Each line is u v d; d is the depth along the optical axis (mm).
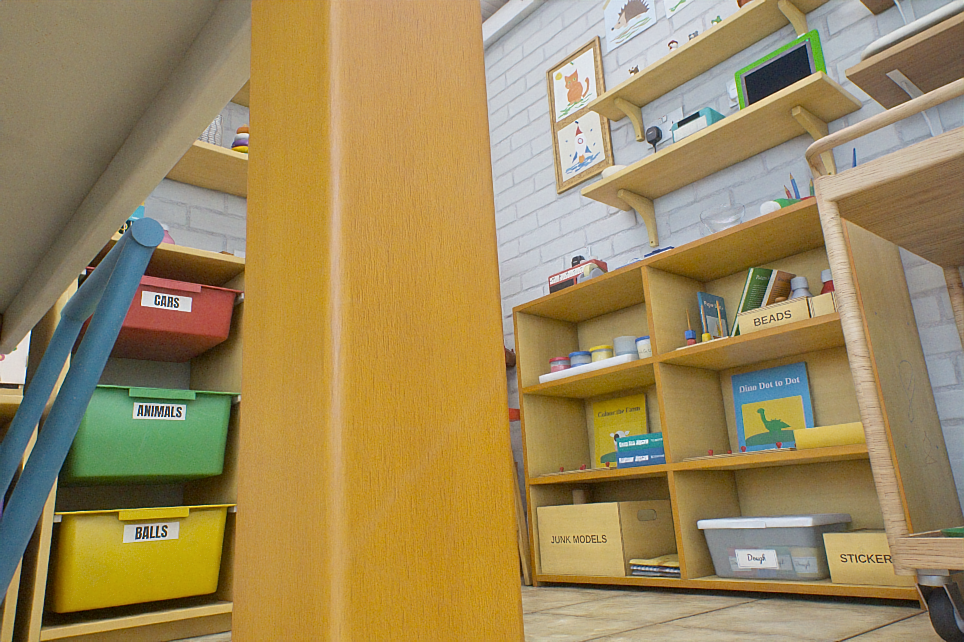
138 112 441
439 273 150
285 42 164
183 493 1944
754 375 1941
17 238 613
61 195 541
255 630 137
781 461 1626
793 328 1588
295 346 140
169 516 1545
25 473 503
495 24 3002
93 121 448
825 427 1522
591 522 1971
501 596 140
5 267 675
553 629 1331
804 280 1814
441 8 170
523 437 2191
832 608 1403
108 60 392
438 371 143
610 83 2517
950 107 1686
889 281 1623
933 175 1125
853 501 1724
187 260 1742
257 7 181
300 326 140
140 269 583
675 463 1771
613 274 2002
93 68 398
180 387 2009
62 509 1758
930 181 1146
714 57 2148
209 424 1663
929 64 1550
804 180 1928
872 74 1570
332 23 149
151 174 446
